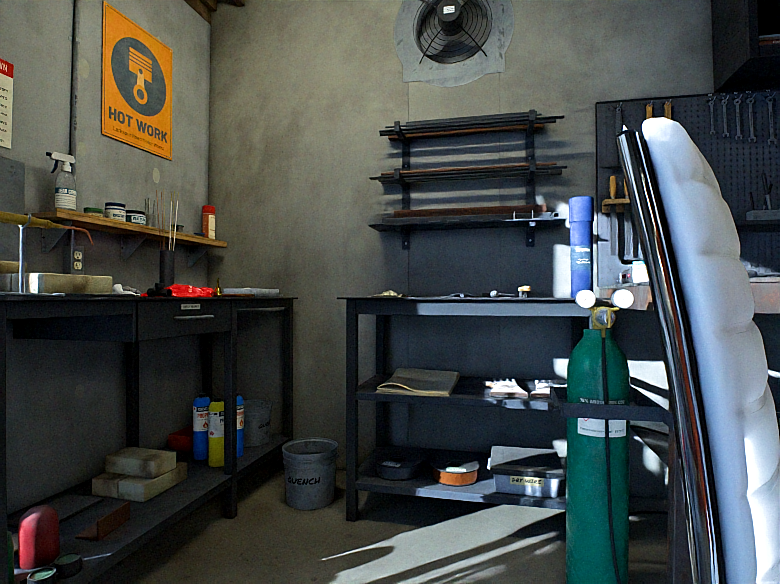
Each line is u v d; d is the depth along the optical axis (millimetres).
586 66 2124
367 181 2365
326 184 2416
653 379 2046
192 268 2449
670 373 430
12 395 1527
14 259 1522
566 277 2137
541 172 2088
